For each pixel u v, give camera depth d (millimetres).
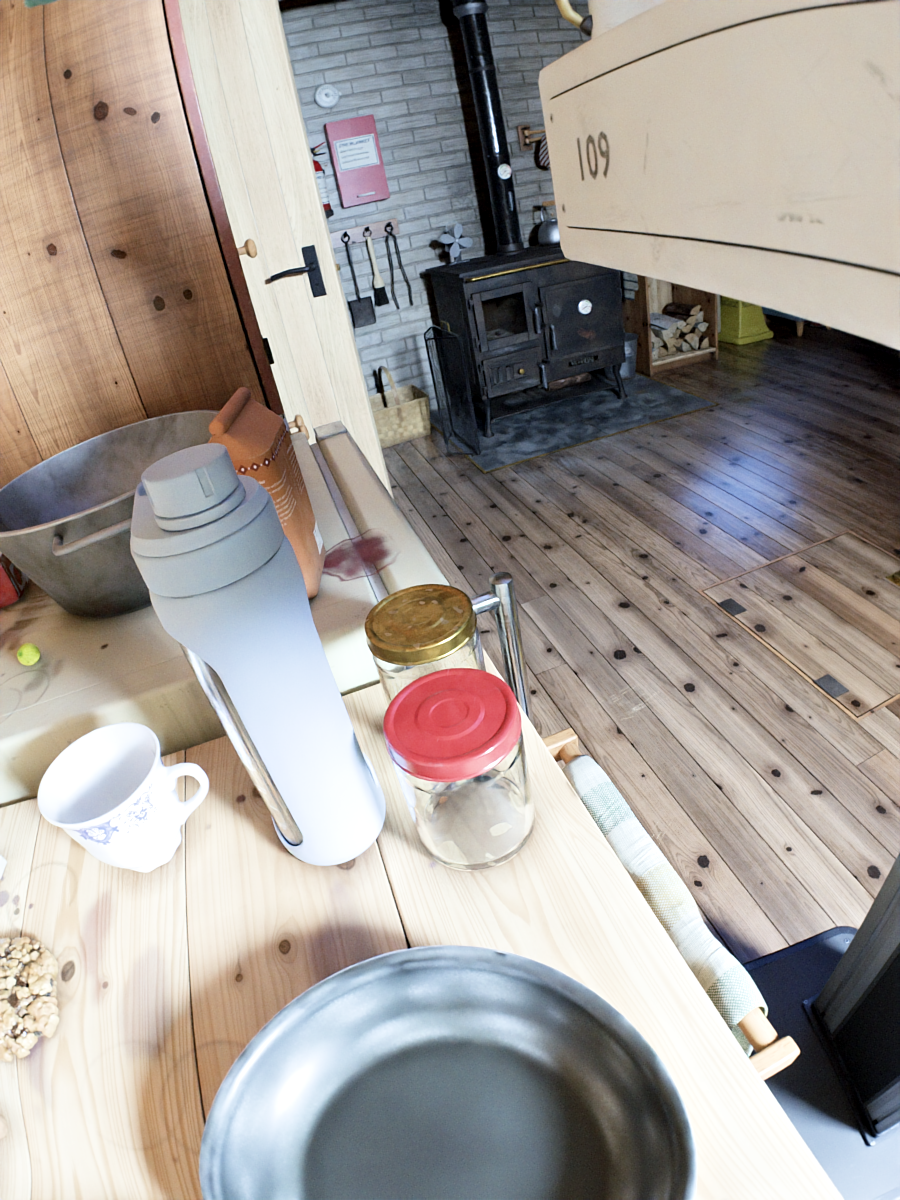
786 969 720
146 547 259
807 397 2914
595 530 2217
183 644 282
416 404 3228
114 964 333
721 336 3916
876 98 76
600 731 1458
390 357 3449
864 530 1913
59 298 781
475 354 2914
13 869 403
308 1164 227
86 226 749
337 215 3015
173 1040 290
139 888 380
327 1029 272
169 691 480
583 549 2128
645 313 3346
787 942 962
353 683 530
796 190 106
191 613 269
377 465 2109
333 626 506
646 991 281
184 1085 268
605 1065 241
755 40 97
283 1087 252
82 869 398
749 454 2501
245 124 1553
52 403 842
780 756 1290
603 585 1937
